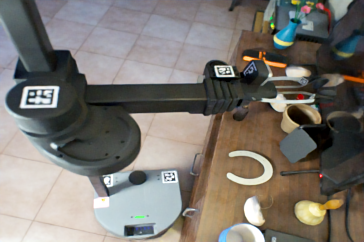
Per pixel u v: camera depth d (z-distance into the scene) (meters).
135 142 0.424
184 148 1.553
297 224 0.832
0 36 1.927
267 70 0.572
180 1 2.375
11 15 0.340
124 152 0.413
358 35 0.903
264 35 1.348
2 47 1.868
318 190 0.903
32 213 1.279
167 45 2.036
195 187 1.224
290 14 1.508
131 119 0.448
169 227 1.216
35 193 1.333
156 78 1.838
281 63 1.207
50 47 0.420
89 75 1.798
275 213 0.845
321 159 0.888
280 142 0.965
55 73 0.437
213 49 2.058
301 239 0.770
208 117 1.693
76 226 1.265
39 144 0.400
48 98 0.380
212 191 0.867
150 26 2.144
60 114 0.369
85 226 1.269
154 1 2.339
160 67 1.900
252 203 0.783
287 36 1.225
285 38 1.232
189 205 1.235
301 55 1.287
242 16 2.333
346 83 0.883
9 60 1.807
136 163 1.473
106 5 2.244
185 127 1.635
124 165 0.426
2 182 1.349
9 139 1.484
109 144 0.421
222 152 0.951
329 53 1.076
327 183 0.811
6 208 1.281
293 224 0.831
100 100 0.462
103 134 0.430
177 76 1.866
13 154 1.437
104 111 0.452
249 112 1.064
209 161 1.237
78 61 1.860
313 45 1.339
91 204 1.328
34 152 1.454
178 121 1.655
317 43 1.351
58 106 0.373
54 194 1.339
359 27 0.913
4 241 1.202
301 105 0.987
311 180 0.921
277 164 0.944
